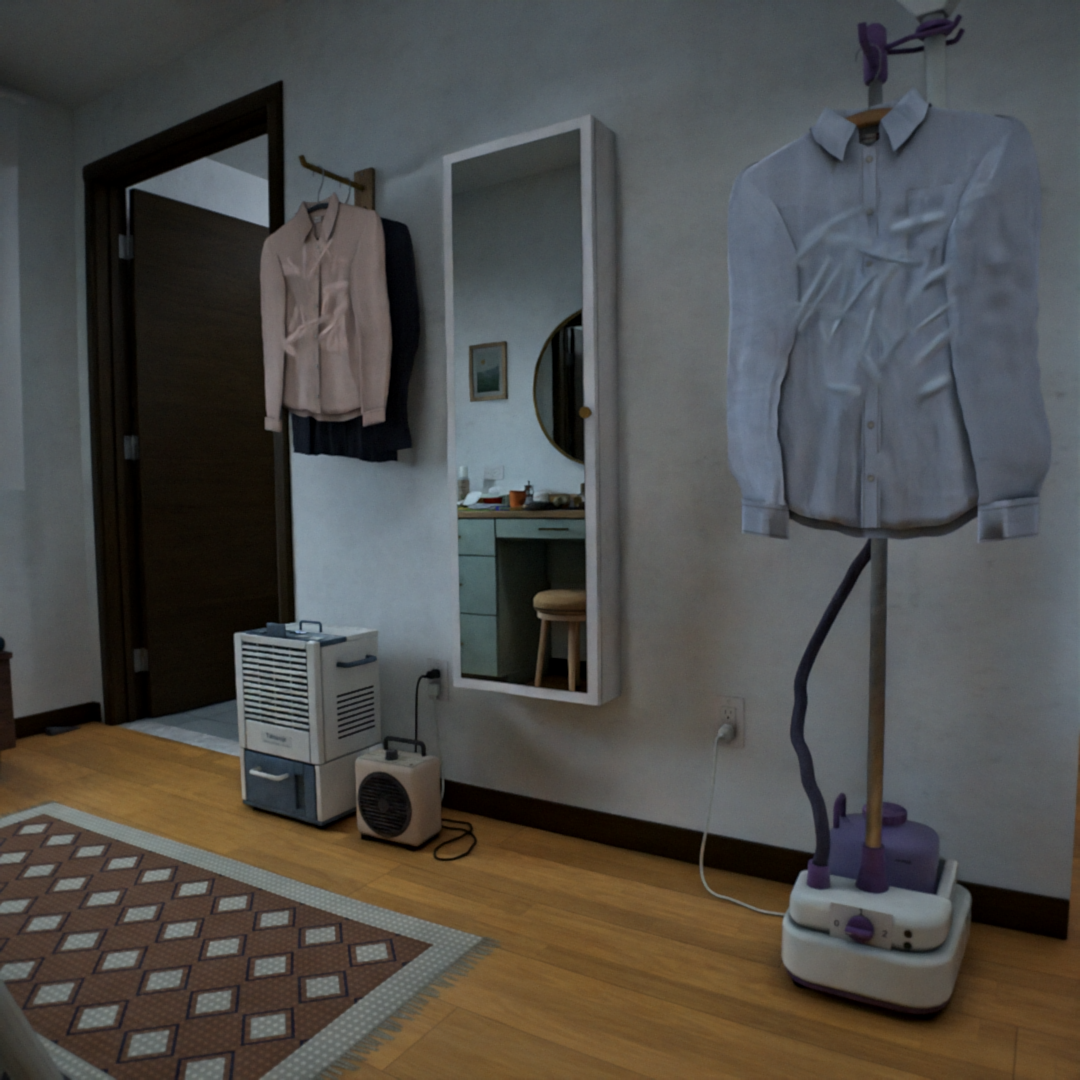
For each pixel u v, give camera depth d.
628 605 1.989
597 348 1.878
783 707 1.807
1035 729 1.551
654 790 1.982
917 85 1.586
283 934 1.624
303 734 2.156
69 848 2.021
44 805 2.313
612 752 2.036
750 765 1.854
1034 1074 1.168
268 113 2.513
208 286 3.421
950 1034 1.273
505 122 2.085
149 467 3.225
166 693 3.305
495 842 2.071
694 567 1.896
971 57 1.531
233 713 3.352
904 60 1.594
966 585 1.602
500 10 2.072
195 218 3.357
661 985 1.442
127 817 2.238
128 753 2.817
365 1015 1.359
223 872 1.899
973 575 1.594
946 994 1.303
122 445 3.164
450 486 2.093
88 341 3.089
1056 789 1.537
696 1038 1.292
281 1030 1.317
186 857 1.979
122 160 2.921
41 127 2.996
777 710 1.815
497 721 2.211
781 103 1.726
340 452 2.319
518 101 2.061
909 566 1.655
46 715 3.068
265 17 2.519
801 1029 1.305
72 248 3.122
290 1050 1.267
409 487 2.320
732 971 1.479
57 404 3.096
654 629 1.957
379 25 2.282
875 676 1.395
